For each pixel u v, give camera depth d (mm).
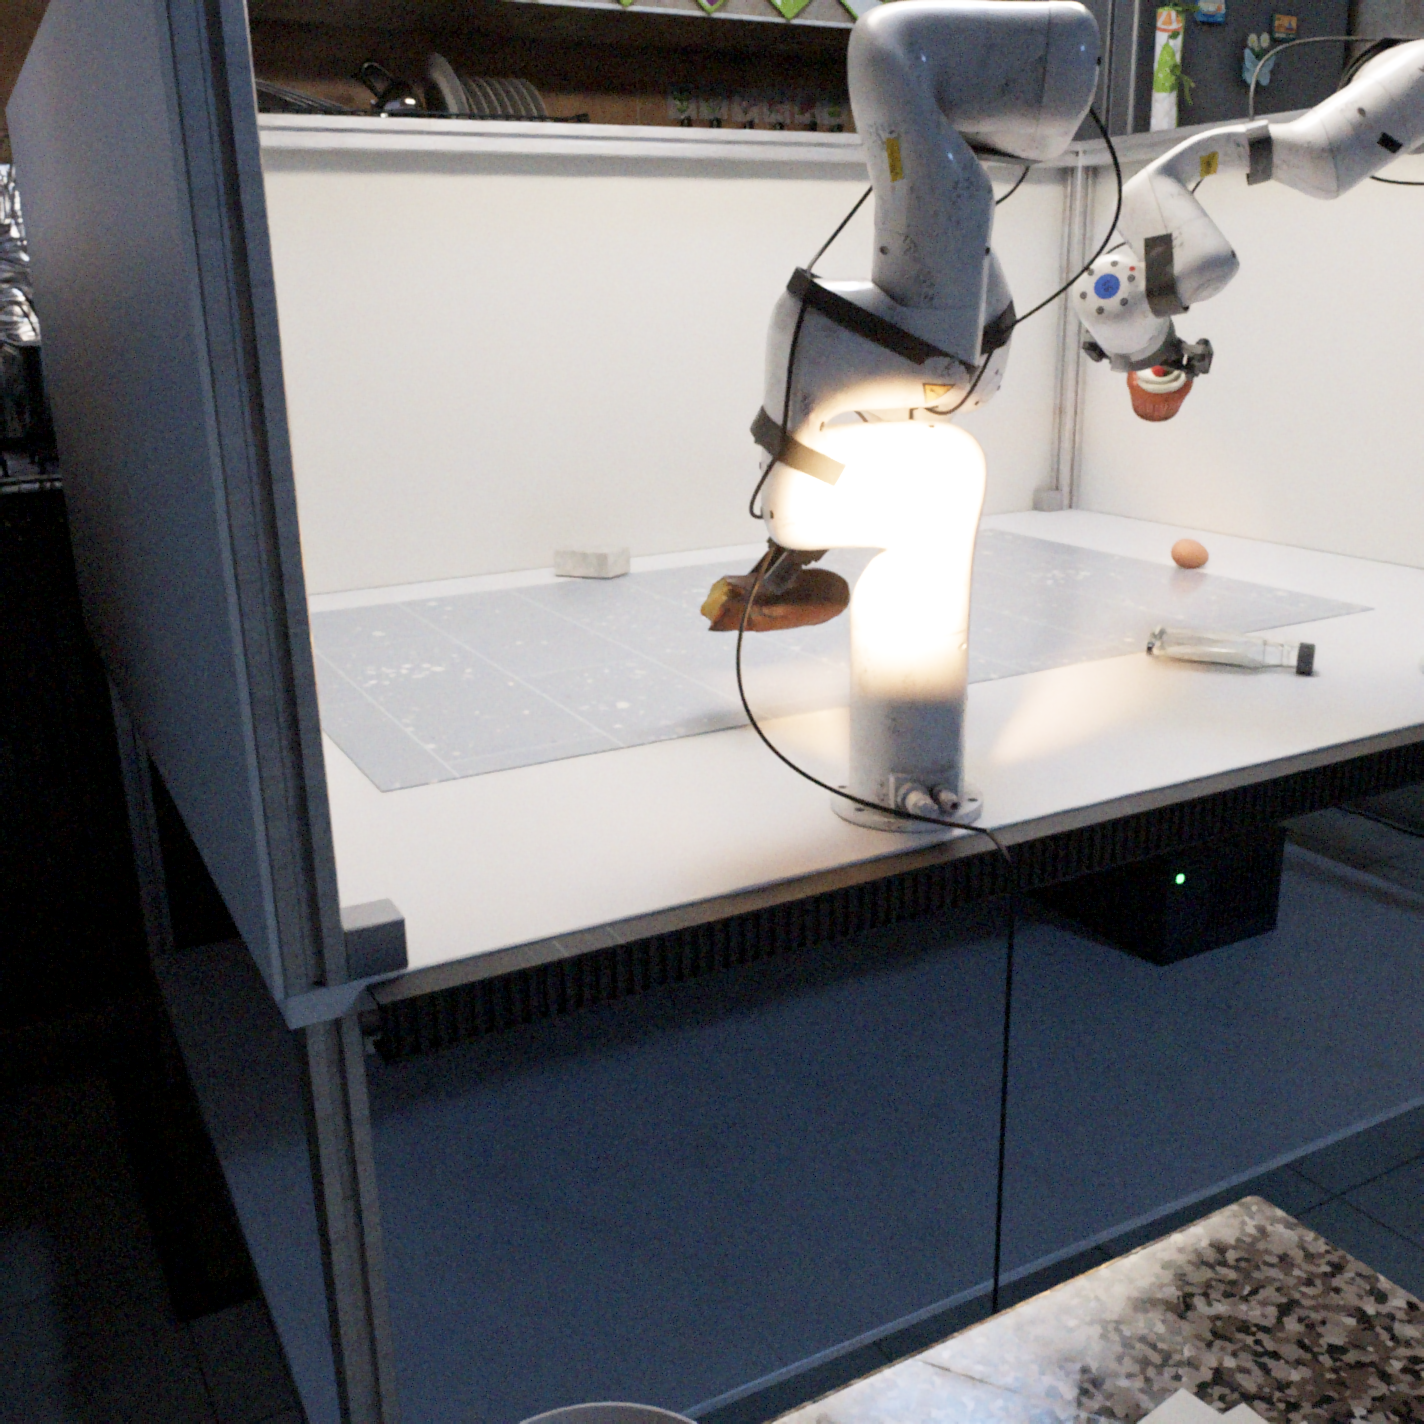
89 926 2135
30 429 2336
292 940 863
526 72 2660
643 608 1903
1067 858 1128
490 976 900
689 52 2809
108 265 1043
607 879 1035
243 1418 1482
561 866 1061
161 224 795
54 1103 2073
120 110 867
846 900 1029
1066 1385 336
